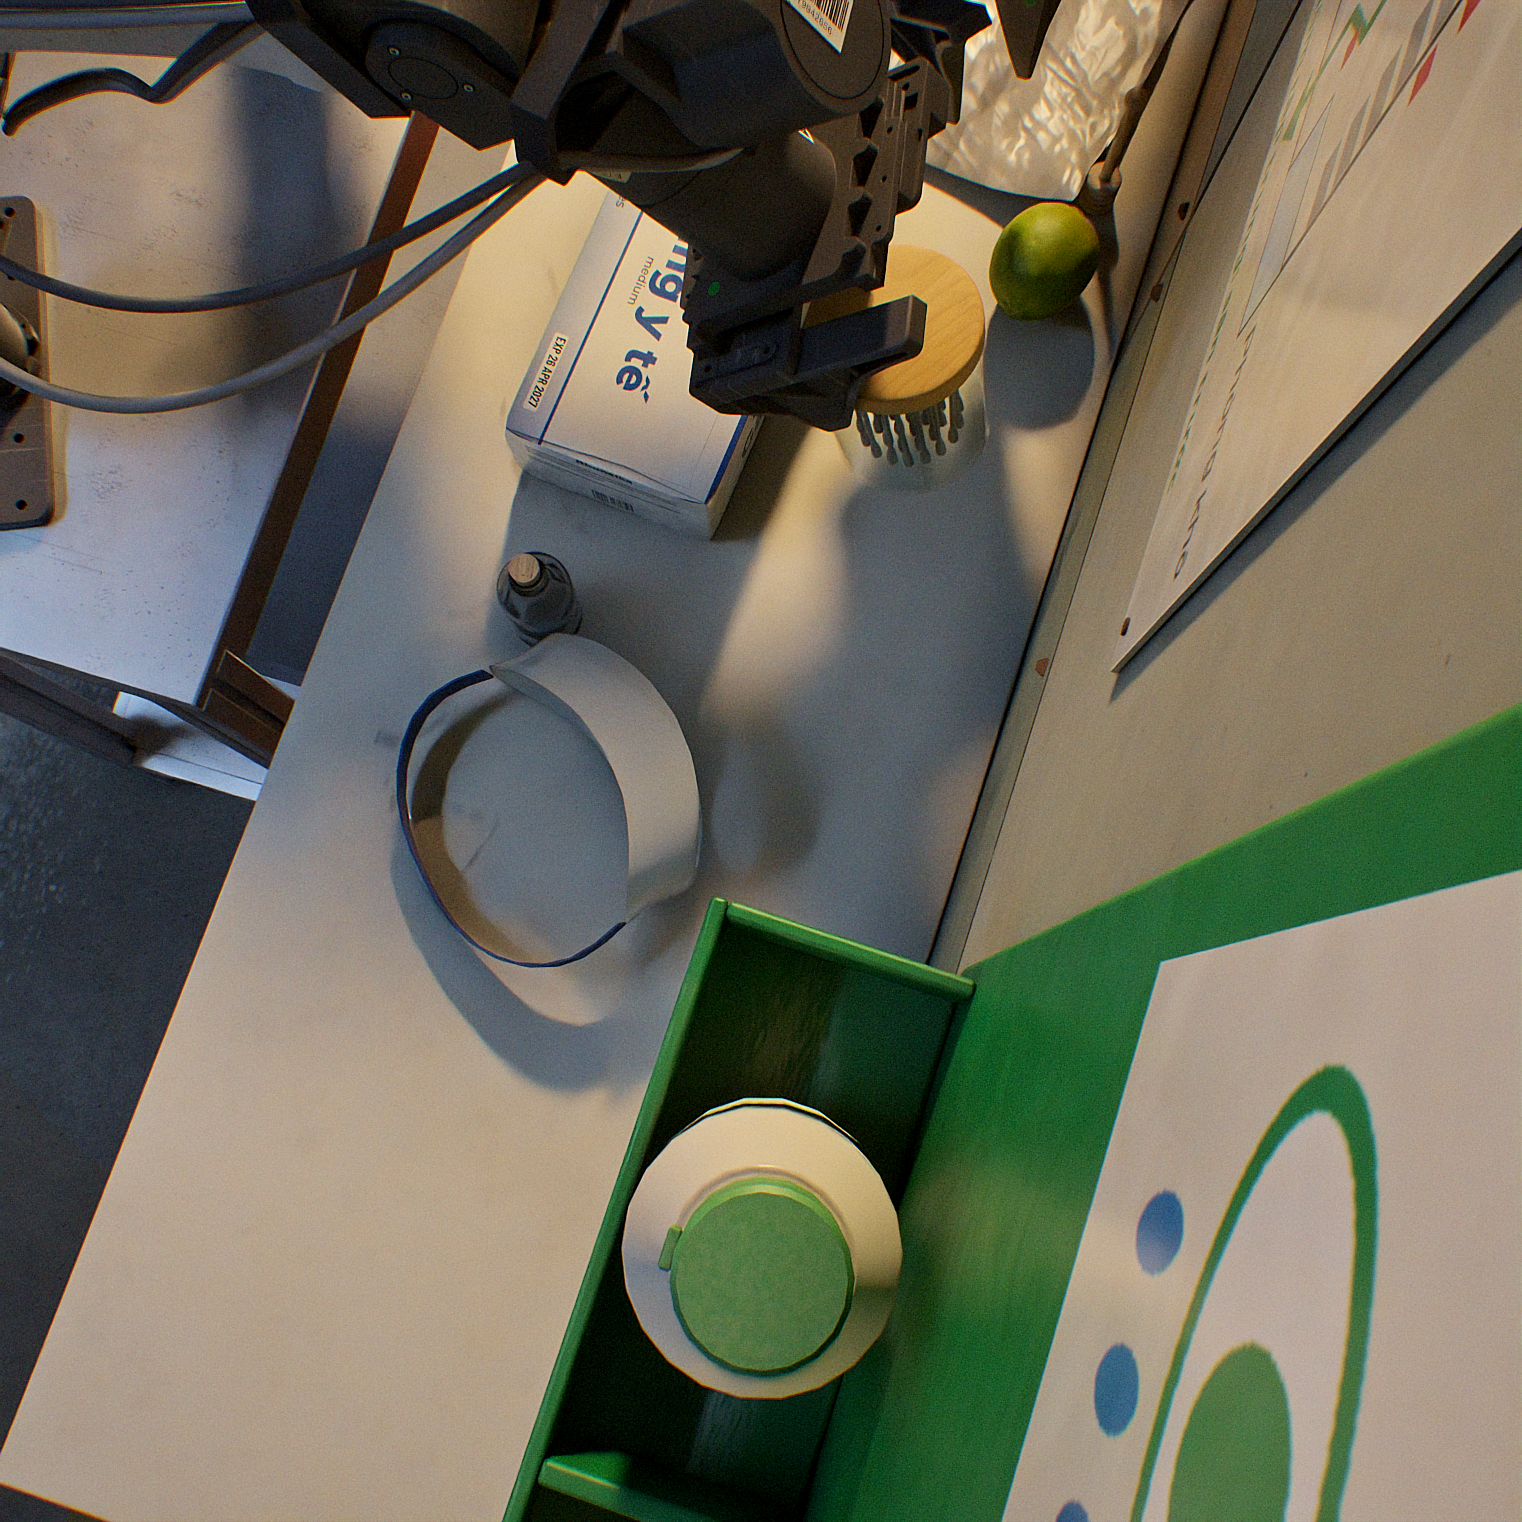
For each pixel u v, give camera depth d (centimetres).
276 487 97.9
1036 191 98.2
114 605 96.5
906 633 95.6
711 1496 53.0
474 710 95.0
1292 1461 15.1
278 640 160.7
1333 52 48.5
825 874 93.2
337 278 100.0
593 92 54.4
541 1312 89.2
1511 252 24.7
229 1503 87.6
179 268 100.2
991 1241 35.1
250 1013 92.1
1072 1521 21.7
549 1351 88.8
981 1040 47.7
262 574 100.3
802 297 61.9
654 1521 50.6
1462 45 31.7
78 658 96.0
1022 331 98.8
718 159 56.1
